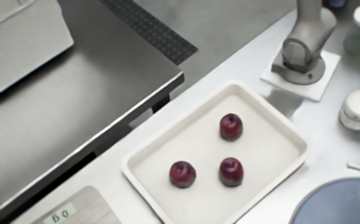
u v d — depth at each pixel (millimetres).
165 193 796
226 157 781
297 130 807
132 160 814
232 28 2179
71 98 943
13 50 895
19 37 885
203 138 855
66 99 943
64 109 928
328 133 842
